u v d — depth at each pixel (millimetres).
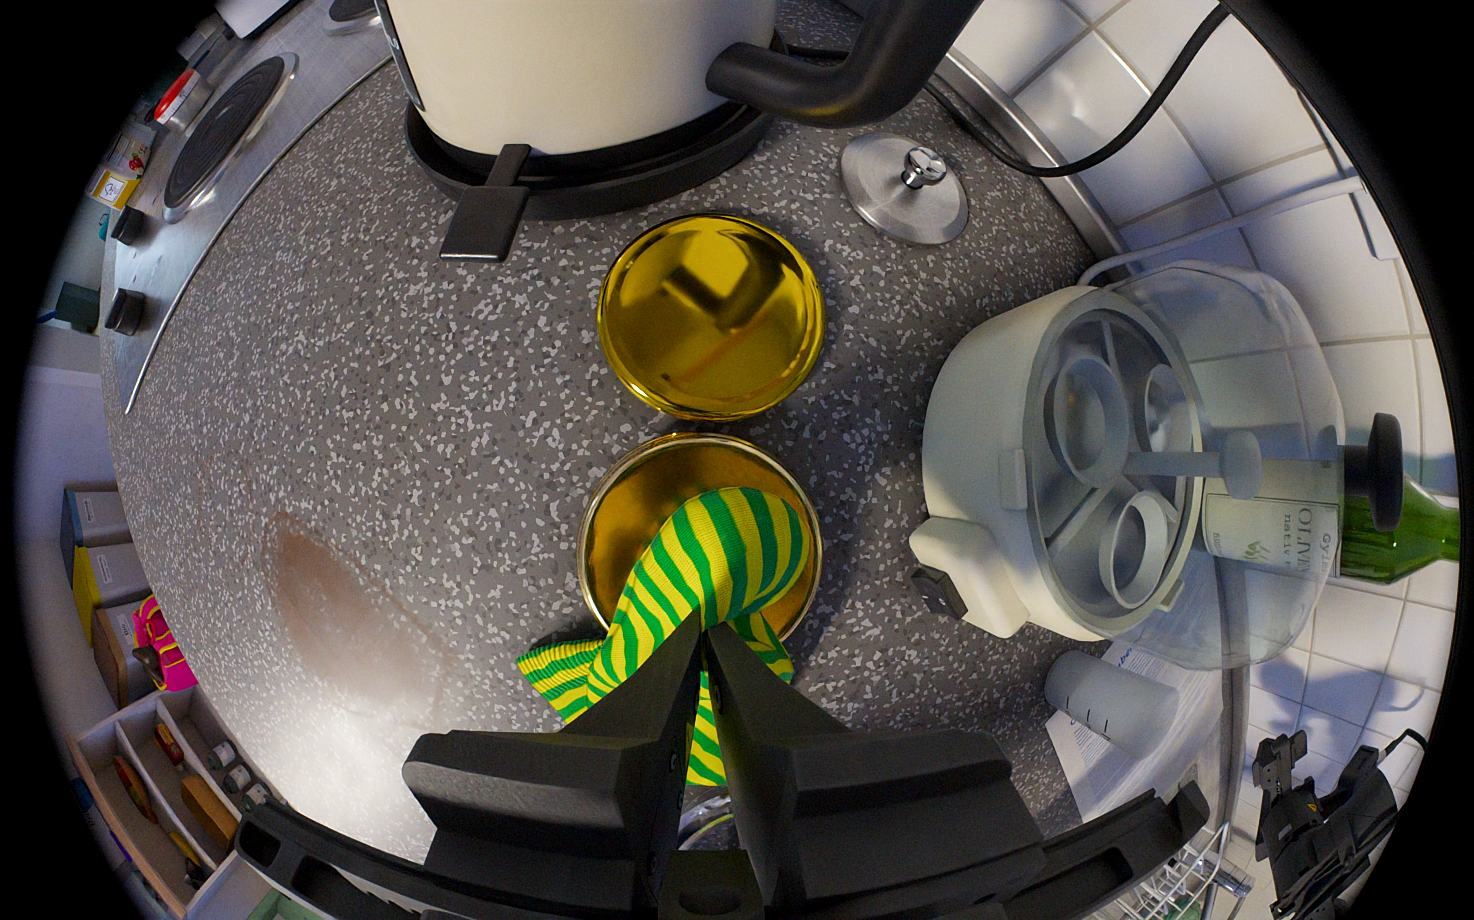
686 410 160
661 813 67
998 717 206
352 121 125
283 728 143
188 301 110
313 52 96
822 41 165
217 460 129
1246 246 107
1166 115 95
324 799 149
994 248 187
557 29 68
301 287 134
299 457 142
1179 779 267
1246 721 269
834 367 178
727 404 162
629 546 152
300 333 137
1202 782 288
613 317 153
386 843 157
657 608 126
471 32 60
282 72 86
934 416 170
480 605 162
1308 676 168
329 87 110
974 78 160
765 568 116
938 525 165
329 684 149
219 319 121
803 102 102
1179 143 102
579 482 166
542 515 164
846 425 180
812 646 185
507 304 156
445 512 157
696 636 104
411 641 157
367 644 153
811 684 186
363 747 154
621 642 135
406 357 150
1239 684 262
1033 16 103
